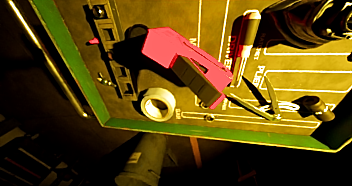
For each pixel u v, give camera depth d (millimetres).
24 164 2266
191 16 261
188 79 174
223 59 300
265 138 385
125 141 2155
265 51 275
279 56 276
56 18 298
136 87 379
